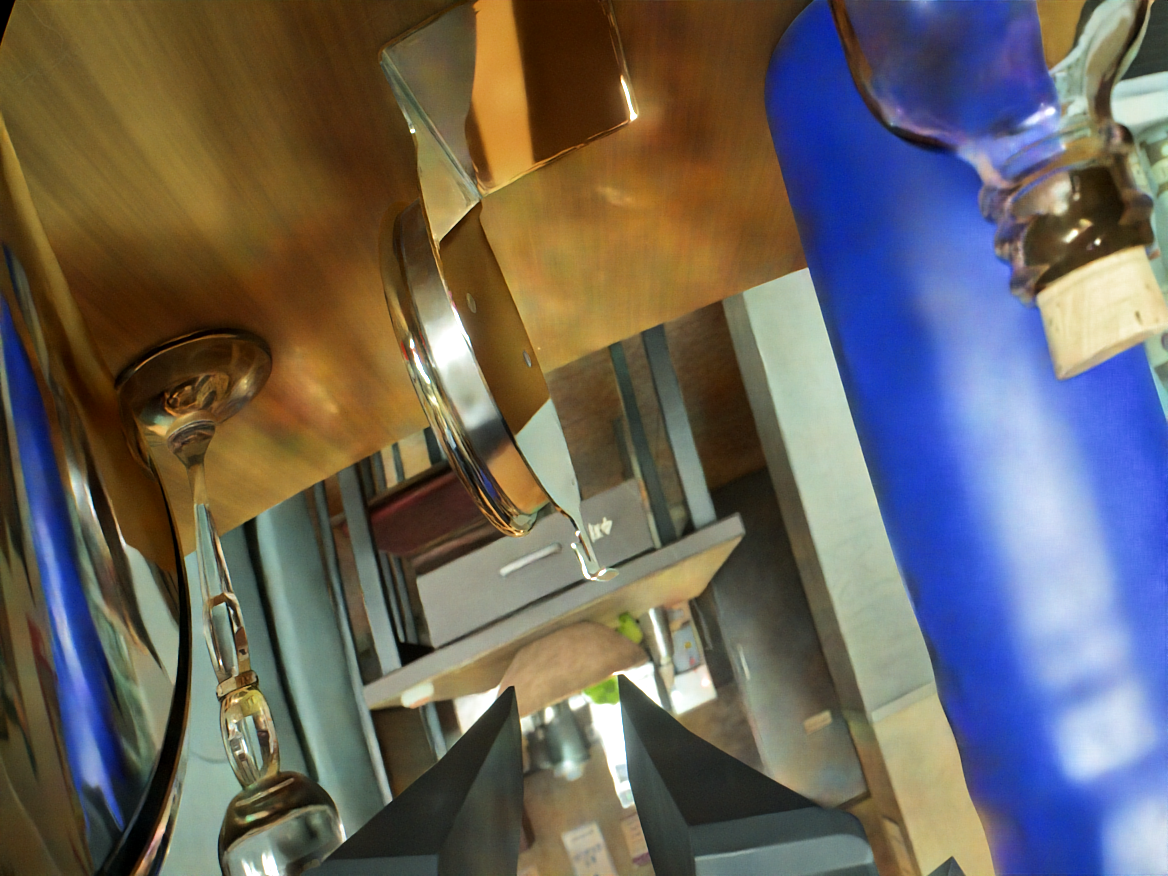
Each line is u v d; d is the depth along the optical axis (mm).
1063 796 207
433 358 152
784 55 217
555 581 1436
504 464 166
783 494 2361
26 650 59
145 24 94
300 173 163
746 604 6791
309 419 277
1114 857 205
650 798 172
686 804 148
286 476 307
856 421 230
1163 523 215
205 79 117
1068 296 109
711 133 260
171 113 116
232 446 253
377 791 1766
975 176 205
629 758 191
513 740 183
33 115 84
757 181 307
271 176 156
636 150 246
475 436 160
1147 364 228
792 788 6757
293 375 241
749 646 6766
